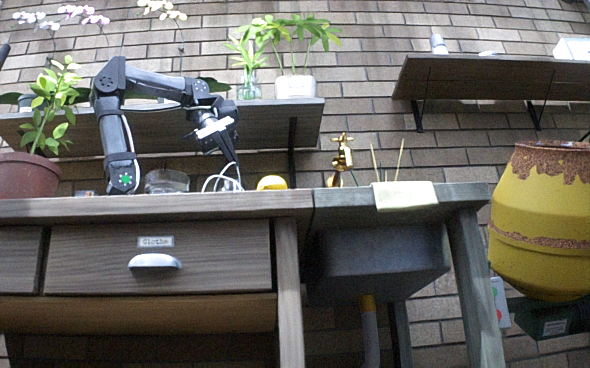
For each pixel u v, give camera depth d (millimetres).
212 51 1735
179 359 1257
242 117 1356
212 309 823
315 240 917
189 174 1508
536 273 928
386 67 1709
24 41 1776
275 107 1315
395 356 1196
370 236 870
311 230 871
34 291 731
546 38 1809
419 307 1325
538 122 1589
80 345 1265
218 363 1253
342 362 1258
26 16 1522
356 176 1509
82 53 1739
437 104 1641
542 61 1429
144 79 1143
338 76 1689
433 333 1288
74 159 1533
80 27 1800
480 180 1507
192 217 776
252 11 1833
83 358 1250
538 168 934
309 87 1364
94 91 1062
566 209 875
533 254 929
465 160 1538
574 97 1630
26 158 888
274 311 875
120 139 1046
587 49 1547
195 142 1479
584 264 875
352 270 847
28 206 757
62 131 1039
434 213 817
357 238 869
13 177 871
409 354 1158
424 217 834
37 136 1007
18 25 1817
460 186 779
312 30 1538
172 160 1530
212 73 1689
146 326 1036
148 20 1811
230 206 761
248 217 787
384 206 750
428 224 879
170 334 1206
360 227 867
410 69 1470
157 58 1730
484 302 720
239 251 761
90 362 1252
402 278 904
